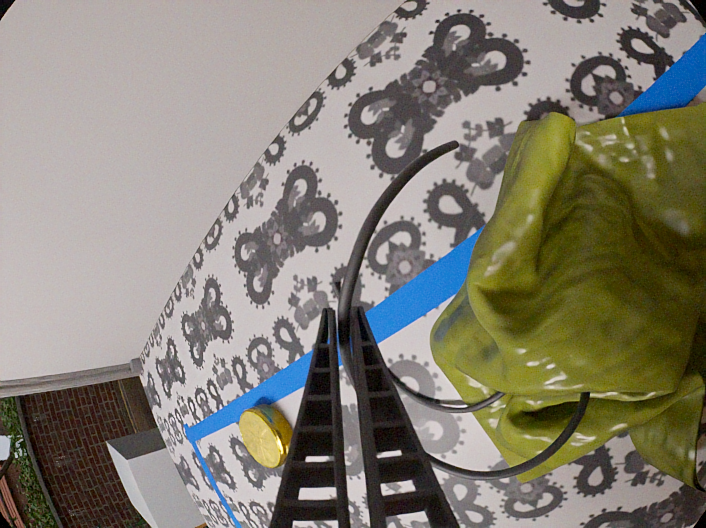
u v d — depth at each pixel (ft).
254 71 0.788
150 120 0.734
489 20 0.621
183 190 1.056
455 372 0.701
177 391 1.703
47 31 0.320
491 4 0.609
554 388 0.370
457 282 0.729
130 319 1.607
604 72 0.476
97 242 0.986
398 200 0.813
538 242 0.440
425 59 0.741
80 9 0.339
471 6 0.642
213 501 1.627
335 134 0.925
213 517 1.691
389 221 0.830
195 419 1.584
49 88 0.438
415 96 0.767
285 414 1.098
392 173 0.820
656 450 0.352
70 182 0.706
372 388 0.337
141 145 0.786
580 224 0.441
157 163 0.883
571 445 0.404
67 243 0.880
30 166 0.554
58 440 6.704
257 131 1.009
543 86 0.573
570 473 0.541
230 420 1.337
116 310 1.444
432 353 0.713
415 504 0.212
